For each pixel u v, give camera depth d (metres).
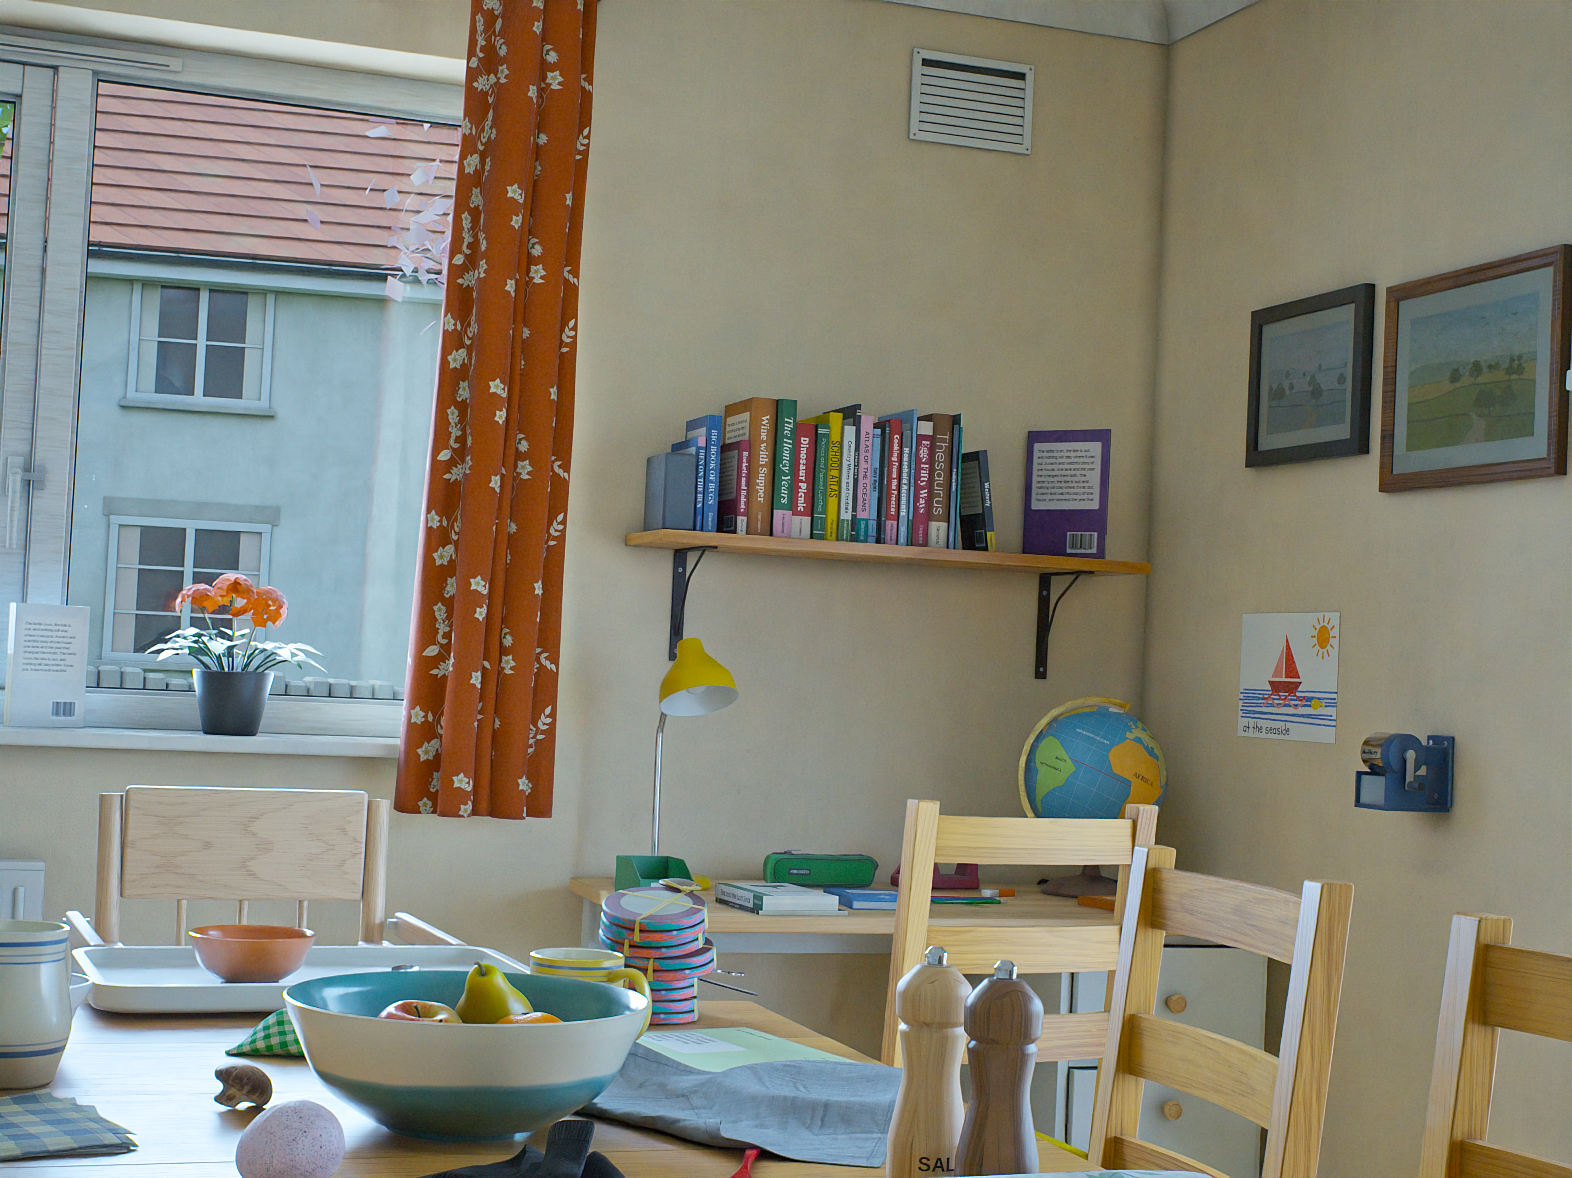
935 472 3.909
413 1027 1.555
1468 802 3.297
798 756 4.009
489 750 3.704
